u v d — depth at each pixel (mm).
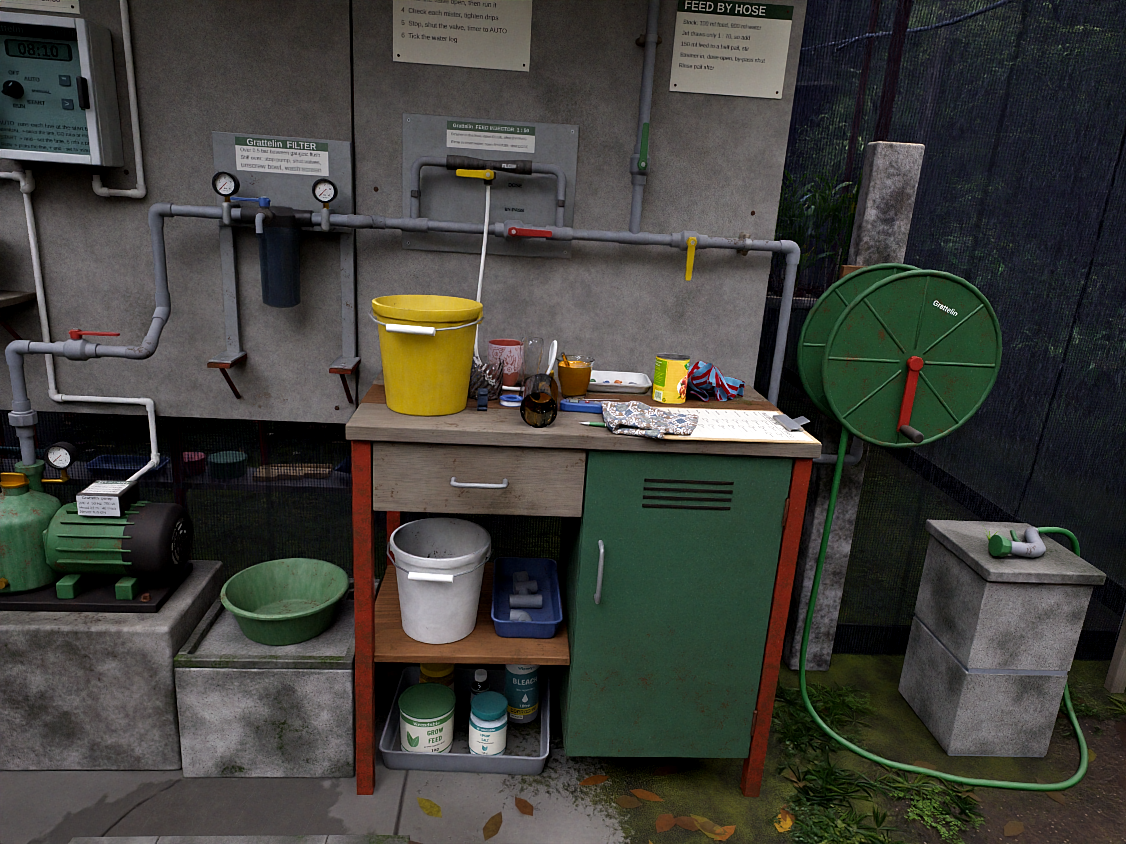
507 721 1860
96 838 1564
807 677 2239
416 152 1780
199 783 1718
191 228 1804
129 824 1603
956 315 1744
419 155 1783
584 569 1590
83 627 1638
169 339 1874
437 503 1529
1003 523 2076
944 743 1970
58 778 1711
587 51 1747
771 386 1939
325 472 2247
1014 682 1906
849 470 2096
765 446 1524
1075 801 1837
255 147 1736
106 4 1666
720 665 1676
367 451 1488
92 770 1738
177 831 1593
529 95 1766
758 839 1663
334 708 1703
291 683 1679
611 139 1804
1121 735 2081
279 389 1924
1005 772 1915
